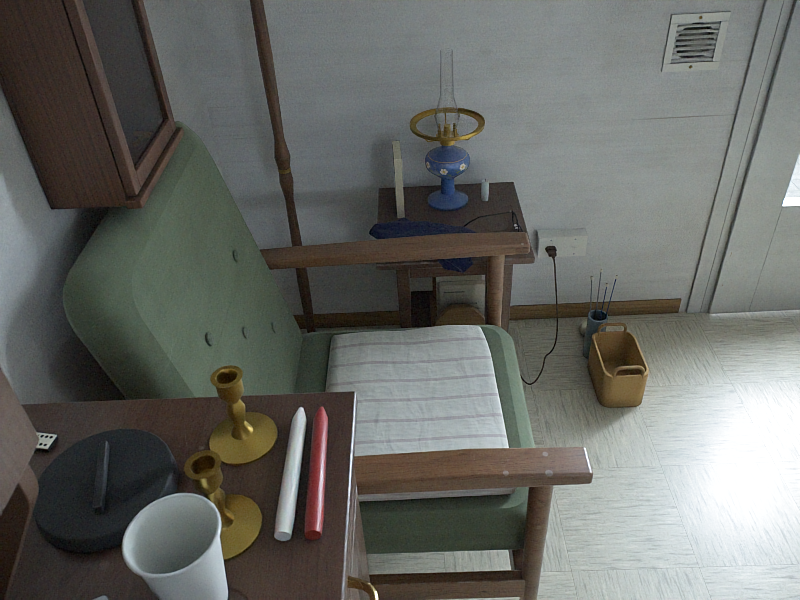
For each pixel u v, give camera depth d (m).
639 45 1.857
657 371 2.185
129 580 0.744
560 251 2.200
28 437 0.487
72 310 0.983
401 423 1.471
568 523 1.775
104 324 0.998
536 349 2.295
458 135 1.871
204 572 0.648
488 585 1.338
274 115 1.728
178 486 0.839
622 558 1.691
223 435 0.885
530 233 2.213
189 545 0.721
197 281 1.250
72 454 0.856
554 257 2.149
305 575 0.738
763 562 1.663
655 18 1.815
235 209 1.508
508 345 1.689
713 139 2.020
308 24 1.823
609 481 1.869
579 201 2.143
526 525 1.235
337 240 2.229
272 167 2.073
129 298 1.028
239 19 1.815
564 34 1.839
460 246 1.636
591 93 1.936
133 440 0.869
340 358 1.641
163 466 0.833
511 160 2.060
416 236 1.683
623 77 1.909
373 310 2.402
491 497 1.338
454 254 1.648
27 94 0.973
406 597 1.364
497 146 2.032
